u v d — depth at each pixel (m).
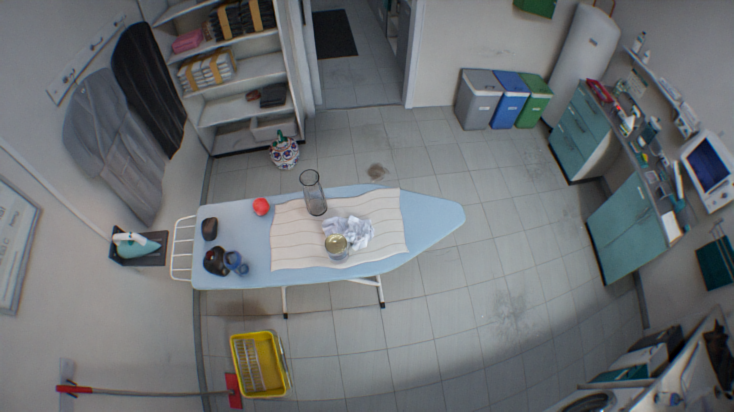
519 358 1.501
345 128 2.532
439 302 1.759
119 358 0.724
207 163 2.241
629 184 1.346
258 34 1.469
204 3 1.166
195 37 1.420
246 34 1.483
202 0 1.166
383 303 1.743
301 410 1.381
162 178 1.391
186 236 1.746
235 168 2.328
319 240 1.056
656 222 1.060
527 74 2.263
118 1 0.762
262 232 1.073
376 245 1.045
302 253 1.030
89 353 0.545
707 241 0.776
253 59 1.879
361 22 3.690
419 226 1.082
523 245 1.940
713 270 0.659
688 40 0.671
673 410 0.402
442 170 2.293
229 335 1.625
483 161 2.344
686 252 0.986
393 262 1.012
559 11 1.659
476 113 2.318
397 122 2.571
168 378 1.042
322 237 1.062
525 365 1.465
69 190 0.650
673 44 0.813
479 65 2.282
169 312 1.313
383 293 1.802
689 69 0.750
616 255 1.506
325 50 3.242
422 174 2.274
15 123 0.329
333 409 1.394
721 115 0.587
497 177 2.259
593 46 1.500
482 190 2.194
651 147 1.345
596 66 1.623
